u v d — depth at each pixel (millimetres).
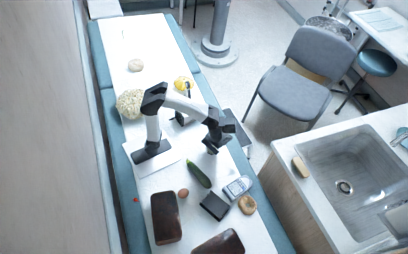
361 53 2302
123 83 1557
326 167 1298
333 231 958
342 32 2249
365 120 1313
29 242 285
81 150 715
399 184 1174
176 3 3388
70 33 1104
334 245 933
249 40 3156
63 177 477
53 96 548
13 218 264
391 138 1260
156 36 1865
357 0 2650
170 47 1810
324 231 969
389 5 2383
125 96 1361
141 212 1118
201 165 1282
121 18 1939
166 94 931
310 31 1967
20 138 326
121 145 1303
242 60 2916
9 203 263
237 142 1393
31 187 324
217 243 1006
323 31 1938
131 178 1204
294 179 1075
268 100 1977
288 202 1168
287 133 2358
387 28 2151
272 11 3614
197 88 1602
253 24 3372
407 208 703
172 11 3347
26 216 292
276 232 1130
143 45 1789
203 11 3428
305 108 1916
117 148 1290
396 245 705
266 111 2492
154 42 1822
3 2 395
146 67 1662
